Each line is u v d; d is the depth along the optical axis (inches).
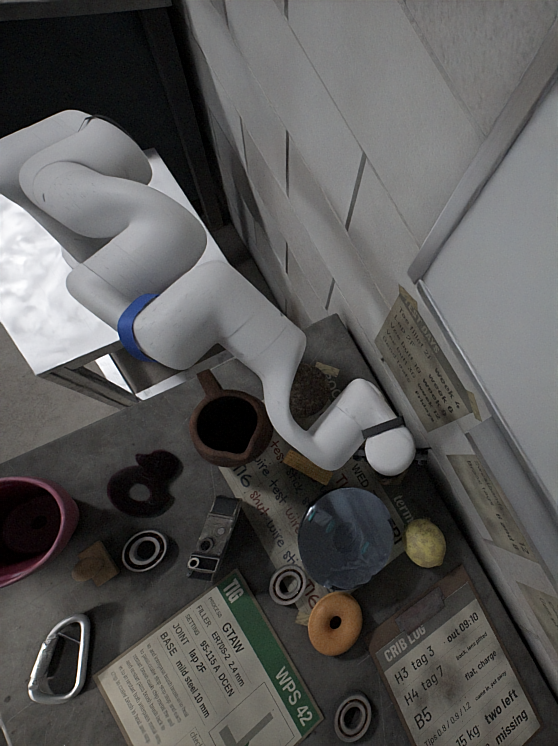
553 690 38.50
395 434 26.61
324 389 37.35
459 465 32.80
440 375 28.25
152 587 31.44
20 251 37.52
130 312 21.72
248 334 23.28
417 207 21.64
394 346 32.99
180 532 32.62
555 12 11.80
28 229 38.08
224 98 41.38
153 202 23.54
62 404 58.19
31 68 39.63
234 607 32.31
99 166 26.54
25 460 31.37
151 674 30.30
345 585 31.56
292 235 43.43
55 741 28.64
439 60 16.11
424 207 21.11
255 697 31.44
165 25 39.60
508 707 35.60
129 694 29.81
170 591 31.65
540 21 12.24
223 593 32.33
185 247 24.49
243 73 33.96
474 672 35.52
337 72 22.29
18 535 29.97
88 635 29.76
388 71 18.77
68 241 33.87
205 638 31.46
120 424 33.29
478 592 37.26
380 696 33.54
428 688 34.37
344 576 31.68
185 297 21.92
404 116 19.21
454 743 34.00
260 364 24.09
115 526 31.72
